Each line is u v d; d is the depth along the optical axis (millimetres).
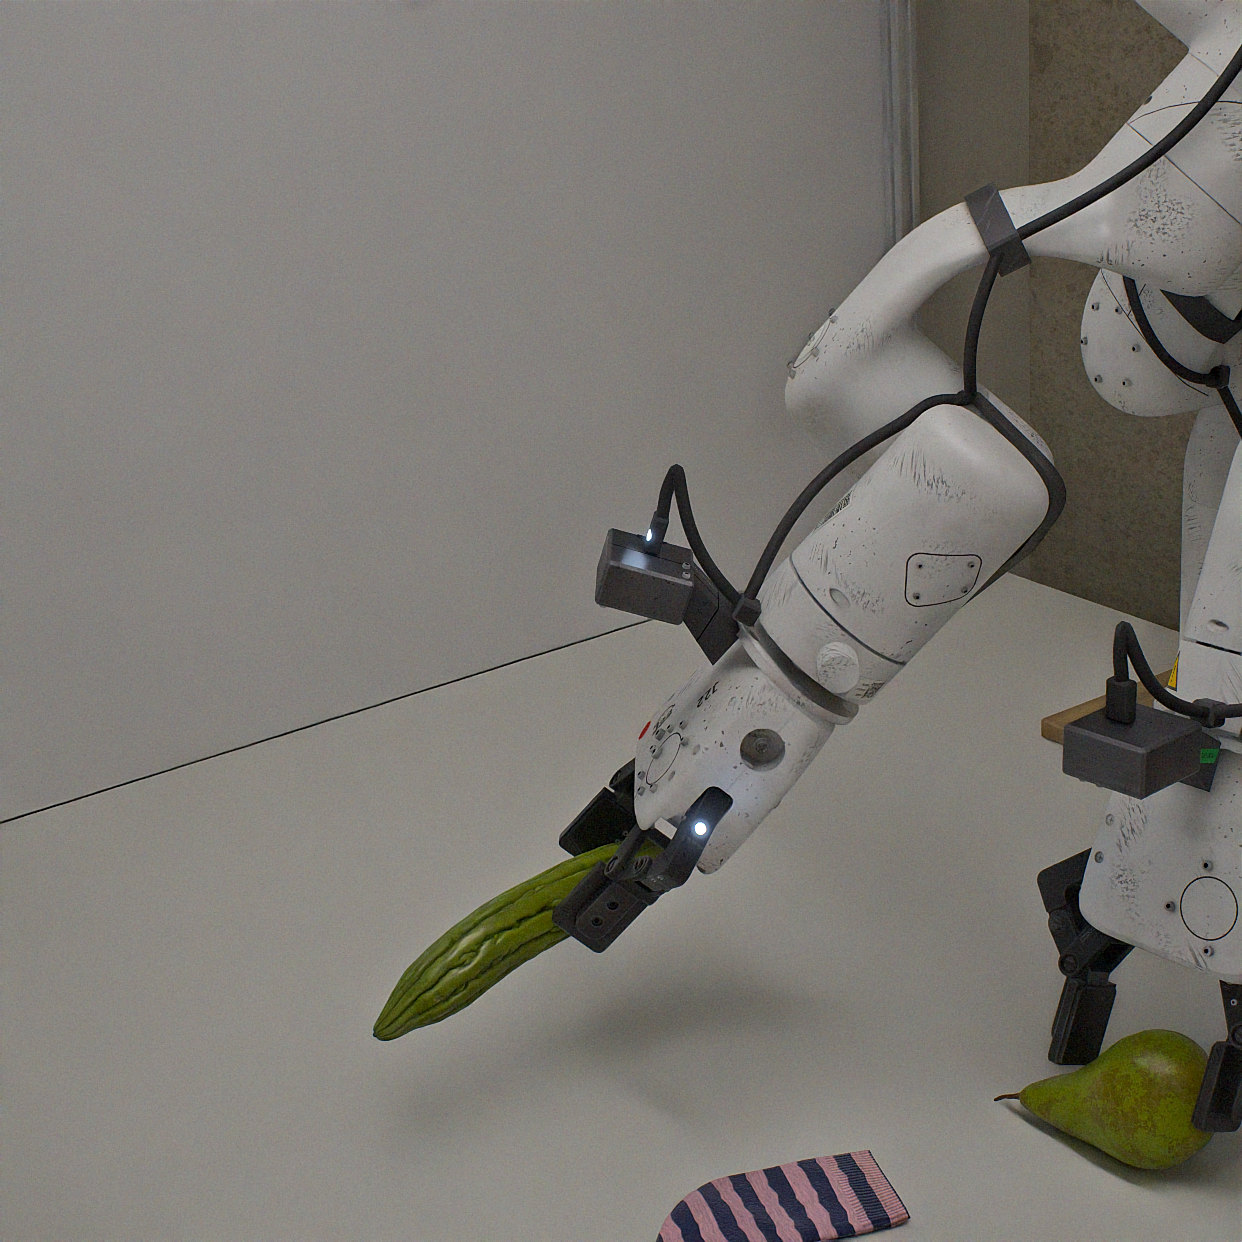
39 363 1359
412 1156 1044
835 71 1649
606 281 1582
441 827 1373
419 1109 1081
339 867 1332
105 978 1225
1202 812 966
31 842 1394
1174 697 927
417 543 1549
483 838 1355
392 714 1547
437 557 1561
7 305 1339
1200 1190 978
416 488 1537
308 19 1401
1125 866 992
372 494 1518
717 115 1599
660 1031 1133
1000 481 971
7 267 1332
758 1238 953
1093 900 1004
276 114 1405
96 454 1396
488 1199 1009
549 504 1604
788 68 1624
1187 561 1359
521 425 1573
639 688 1560
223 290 1416
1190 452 1343
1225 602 960
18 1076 1135
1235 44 985
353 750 1494
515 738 1494
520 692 1569
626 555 1017
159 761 1478
